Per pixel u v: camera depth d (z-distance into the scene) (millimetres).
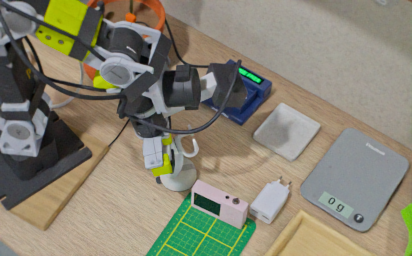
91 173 1198
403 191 1218
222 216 1144
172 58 1369
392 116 1252
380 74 1201
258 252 1130
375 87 1230
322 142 1270
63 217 1144
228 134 1267
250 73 1306
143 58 1007
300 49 1282
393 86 1201
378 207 1174
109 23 945
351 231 1164
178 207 1170
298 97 1330
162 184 1195
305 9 1206
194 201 1151
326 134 1282
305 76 1324
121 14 1275
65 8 903
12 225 1129
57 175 1160
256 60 1379
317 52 1260
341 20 1172
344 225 1170
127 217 1152
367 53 1187
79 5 921
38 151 1114
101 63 932
